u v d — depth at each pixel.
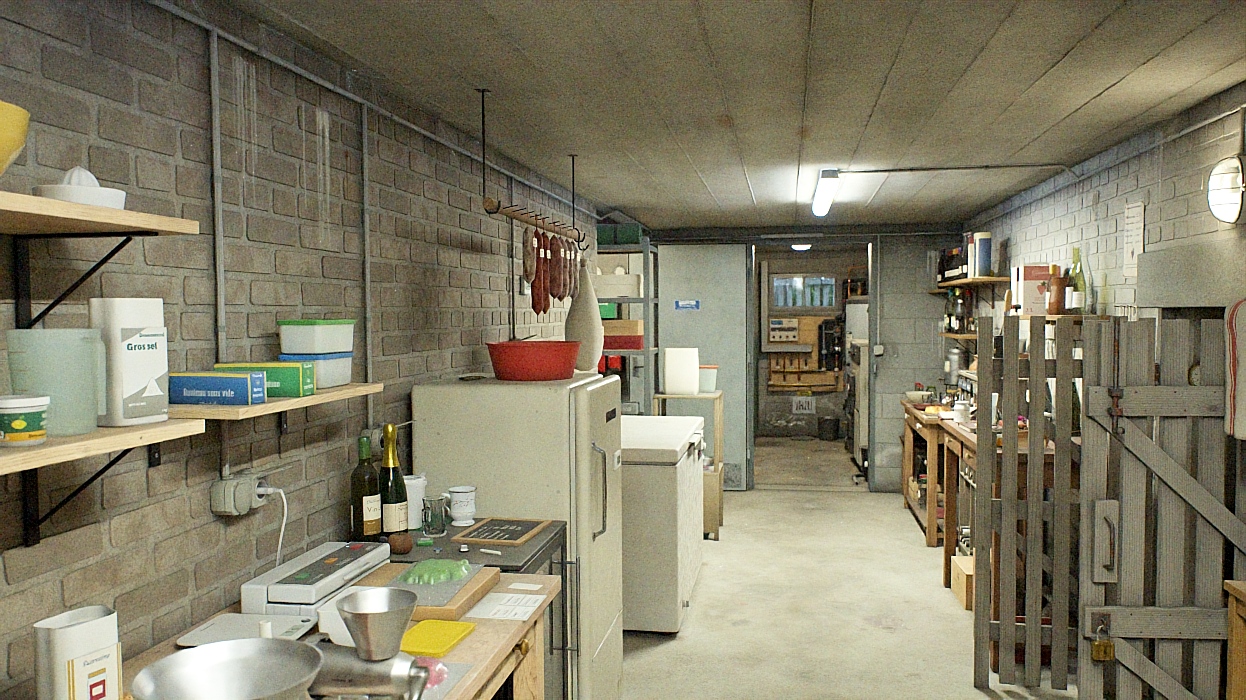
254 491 2.018
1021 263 5.399
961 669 3.757
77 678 1.289
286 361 1.941
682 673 3.737
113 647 1.338
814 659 3.876
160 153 1.799
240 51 2.062
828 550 5.634
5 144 1.148
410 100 2.944
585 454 2.769
